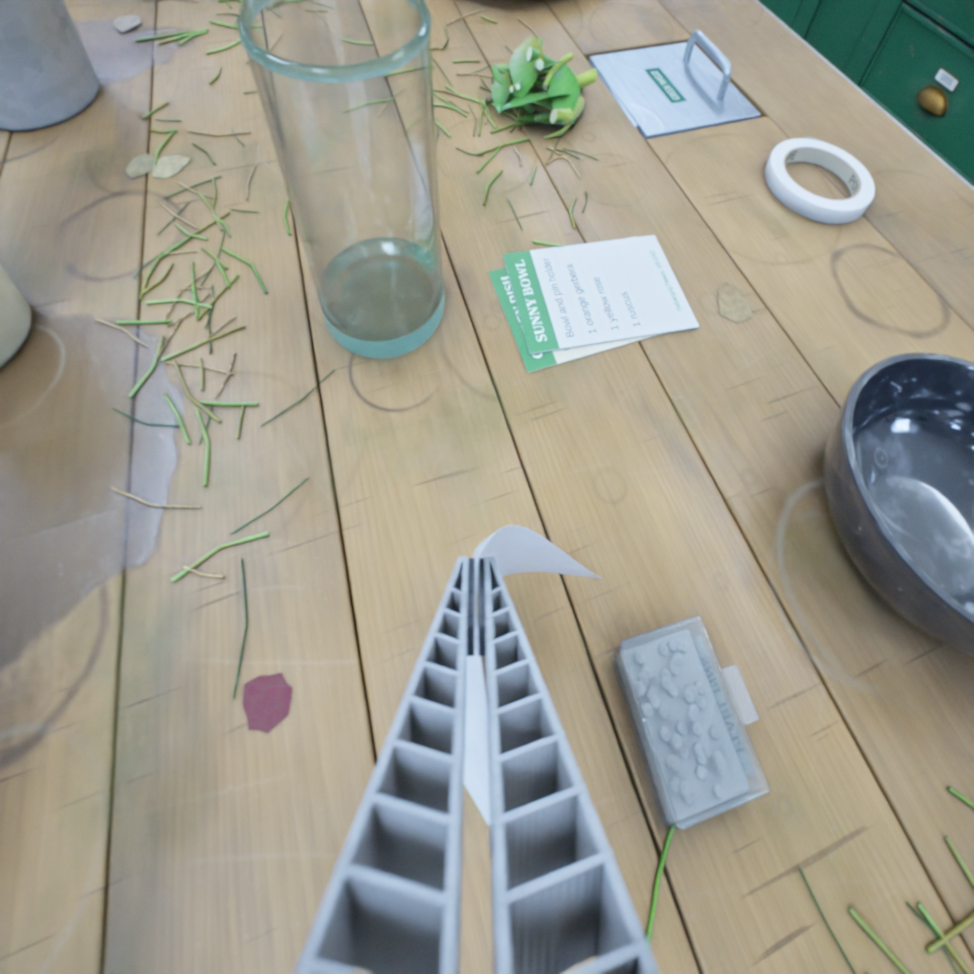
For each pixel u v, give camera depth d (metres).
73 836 0.230
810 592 0.303
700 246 0.452
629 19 0.665
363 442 0.337
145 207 0.442
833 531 0.324
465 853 0.234
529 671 0.102
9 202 0.432
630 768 0.256
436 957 0.062
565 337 0.387
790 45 0.653
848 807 0.251
